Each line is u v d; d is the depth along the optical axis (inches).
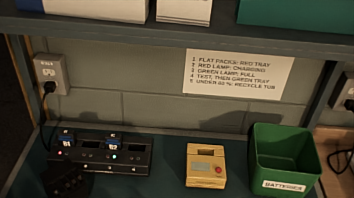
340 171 38.73
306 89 37.36
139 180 35.45
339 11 25.25
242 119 40.77
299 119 40.47
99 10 24.62
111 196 33.67
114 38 23.82
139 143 36.55
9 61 107.89
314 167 33.59
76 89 38.42
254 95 38.10
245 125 41.44
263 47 23.94
